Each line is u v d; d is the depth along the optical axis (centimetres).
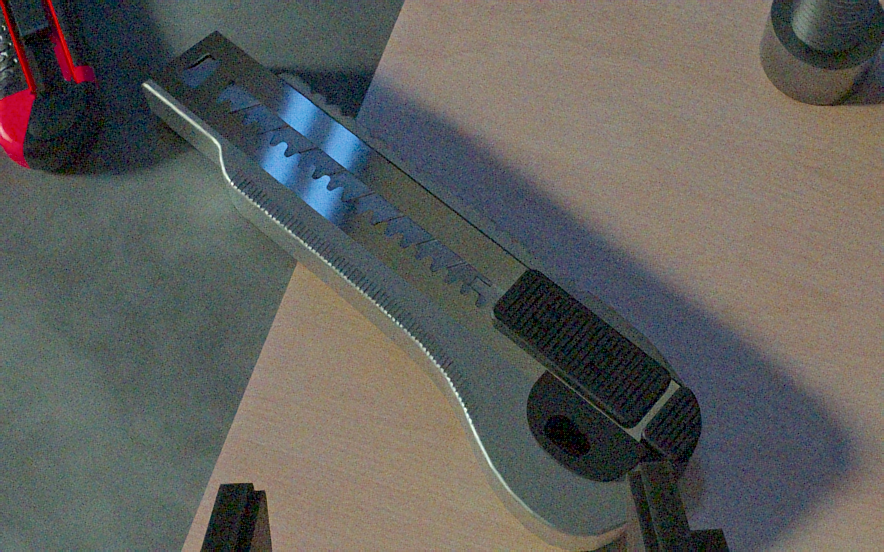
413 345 40.1
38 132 42.7
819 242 42.4
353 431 40.9
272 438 40.9
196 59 42.6
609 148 43.5
